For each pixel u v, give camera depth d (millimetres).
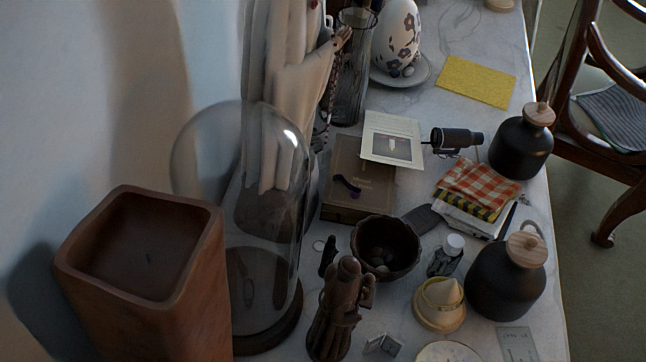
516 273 653
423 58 1082
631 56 2766
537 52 2680
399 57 1001
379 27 982
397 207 827
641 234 1927
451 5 1275
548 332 709
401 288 730
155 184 551
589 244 1867
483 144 949
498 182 877
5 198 309
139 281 364
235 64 767
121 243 379
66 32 334
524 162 848
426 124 968
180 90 565
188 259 374
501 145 859
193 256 344
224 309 450
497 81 1079
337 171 807
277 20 504
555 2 3073
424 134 949
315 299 704
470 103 1025
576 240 1872
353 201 771
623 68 1453
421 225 793
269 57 529
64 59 339
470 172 884
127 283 361
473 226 791
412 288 732
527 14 2131
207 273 368
